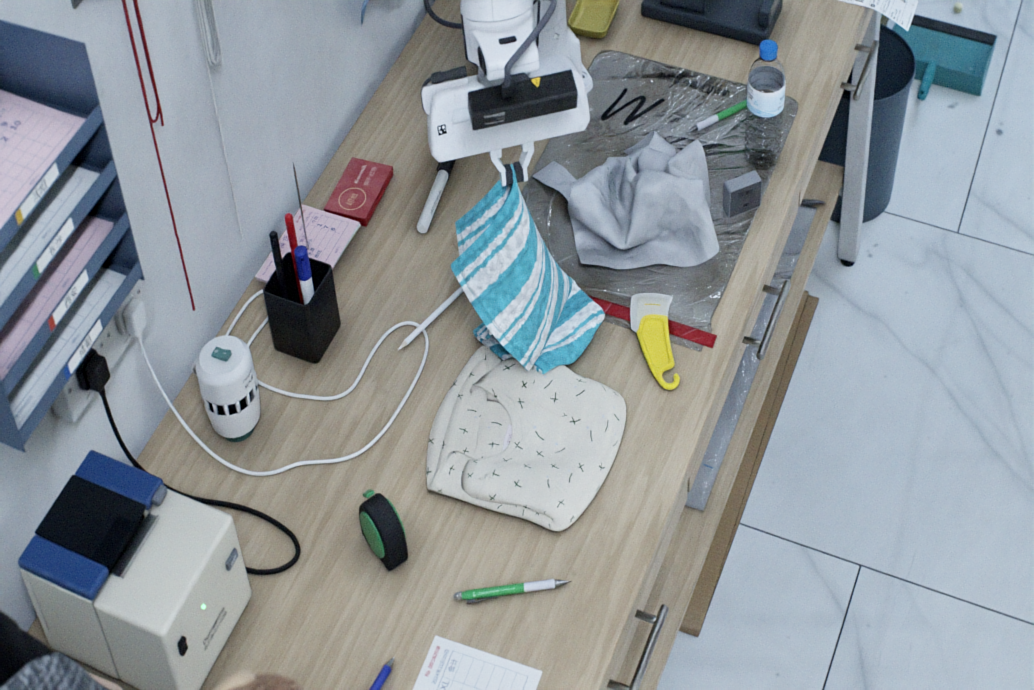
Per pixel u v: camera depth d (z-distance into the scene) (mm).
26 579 1834
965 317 3222
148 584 1805
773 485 2988
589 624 1904
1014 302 3239
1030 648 2727
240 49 2183
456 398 2137
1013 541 2871
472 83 1911
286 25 2288
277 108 2314
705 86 2512
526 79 1800
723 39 2584
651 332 2181
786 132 2433
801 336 3206
